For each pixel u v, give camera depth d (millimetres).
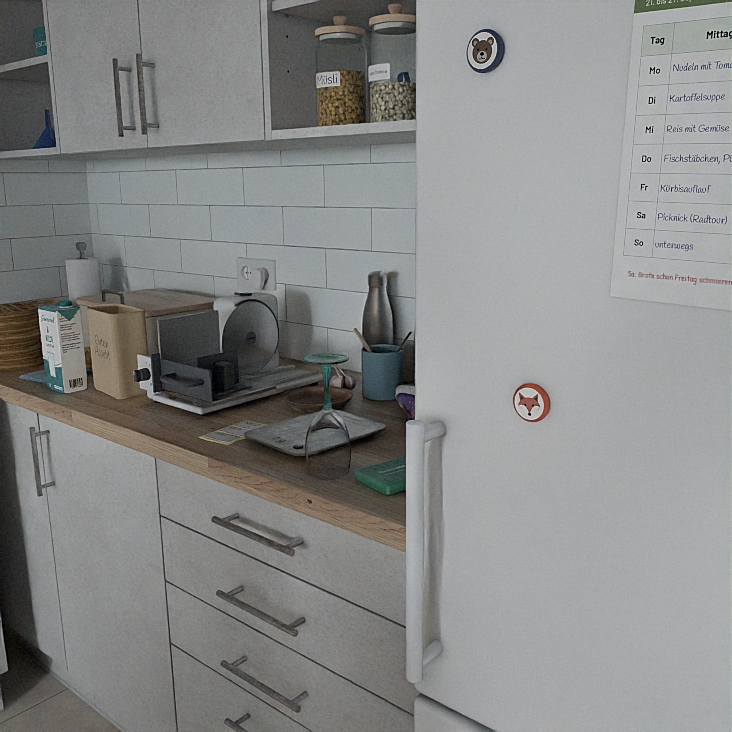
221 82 1561
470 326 887
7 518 2056
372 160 1764
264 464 1291
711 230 694
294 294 2013
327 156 1851
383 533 1082
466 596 964
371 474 1190
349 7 1427
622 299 762
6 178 2372
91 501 1723
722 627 756
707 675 775
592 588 844
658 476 771
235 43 1514
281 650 1357
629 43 713
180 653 1589
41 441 1835
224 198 2127
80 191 2560
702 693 782
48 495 1864
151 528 1573
